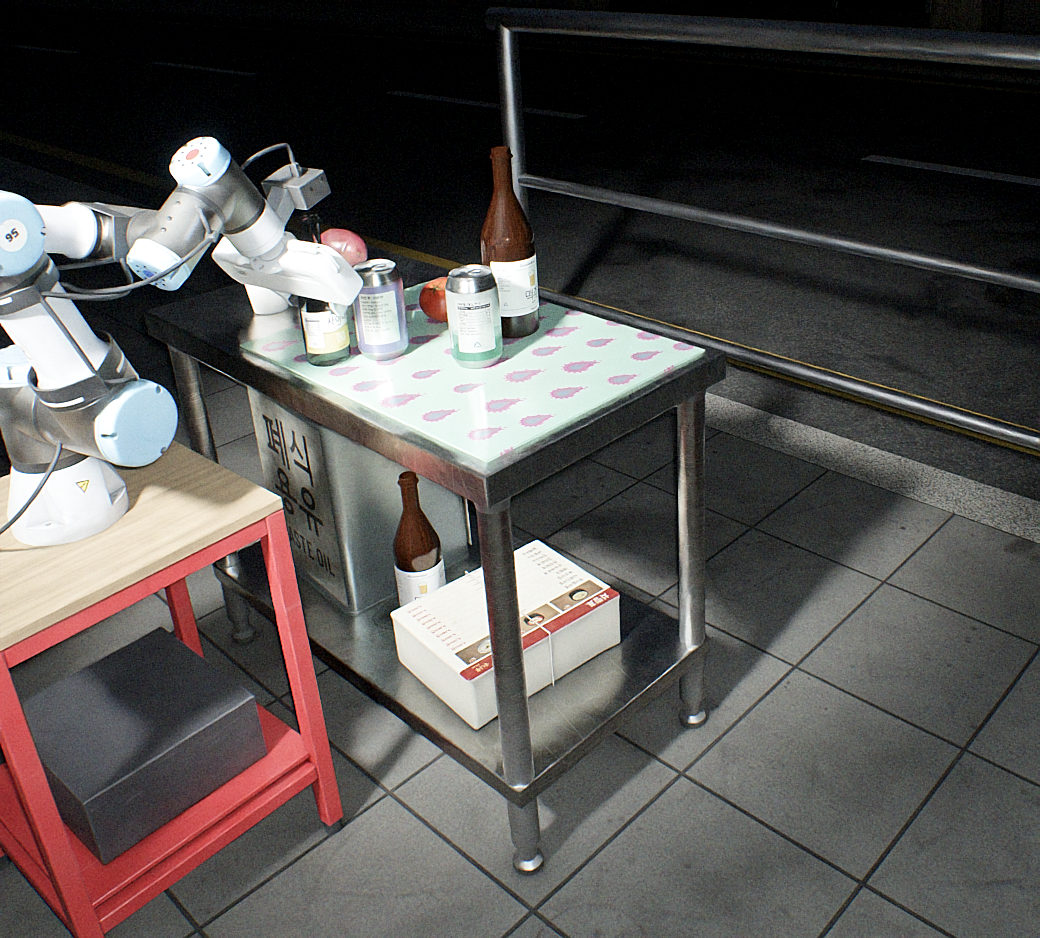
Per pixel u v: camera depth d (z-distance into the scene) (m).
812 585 1.891
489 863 1.338
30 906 1.273
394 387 1.259
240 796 1.260
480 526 1.122
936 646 1.719
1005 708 1.576
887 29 1.939
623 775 1.477
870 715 1.574
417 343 1.390
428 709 1.388
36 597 1.020
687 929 1.239
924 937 1.216
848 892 1.280
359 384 1.270
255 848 1.363
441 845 1.366
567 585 1.496
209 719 1.248
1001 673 1.650
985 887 1.278
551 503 2.184
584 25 2.425
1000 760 1.477
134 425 1.027
